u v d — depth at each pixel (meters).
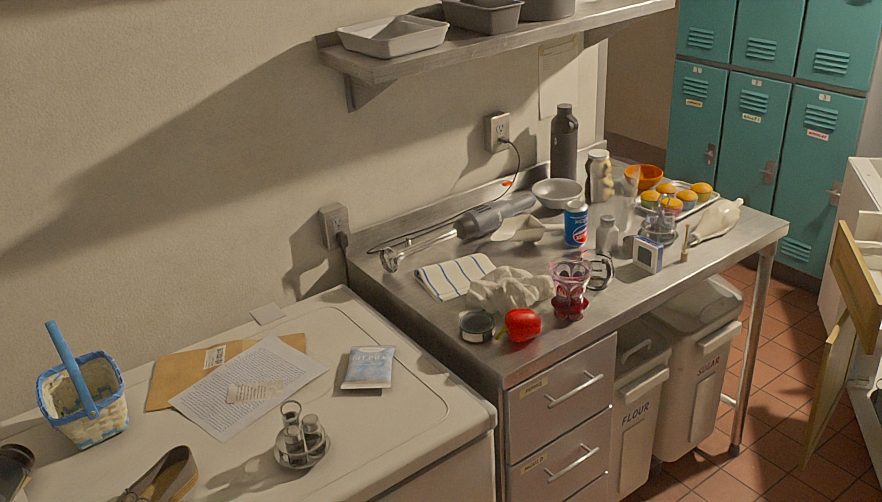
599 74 2.470
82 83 1.551
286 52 1.793
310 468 1.429
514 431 1.670
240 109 1.776
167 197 1.746
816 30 2.923
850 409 2.690
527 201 2.209
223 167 1.802
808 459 2.390
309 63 1.839
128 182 1.680
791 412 2.696
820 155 3.076
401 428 1.512
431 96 2.096
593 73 2.454
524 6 1.945
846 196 2.844
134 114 1.635
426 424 1.517
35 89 1.503
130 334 1.813
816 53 2.952
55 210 1.608
